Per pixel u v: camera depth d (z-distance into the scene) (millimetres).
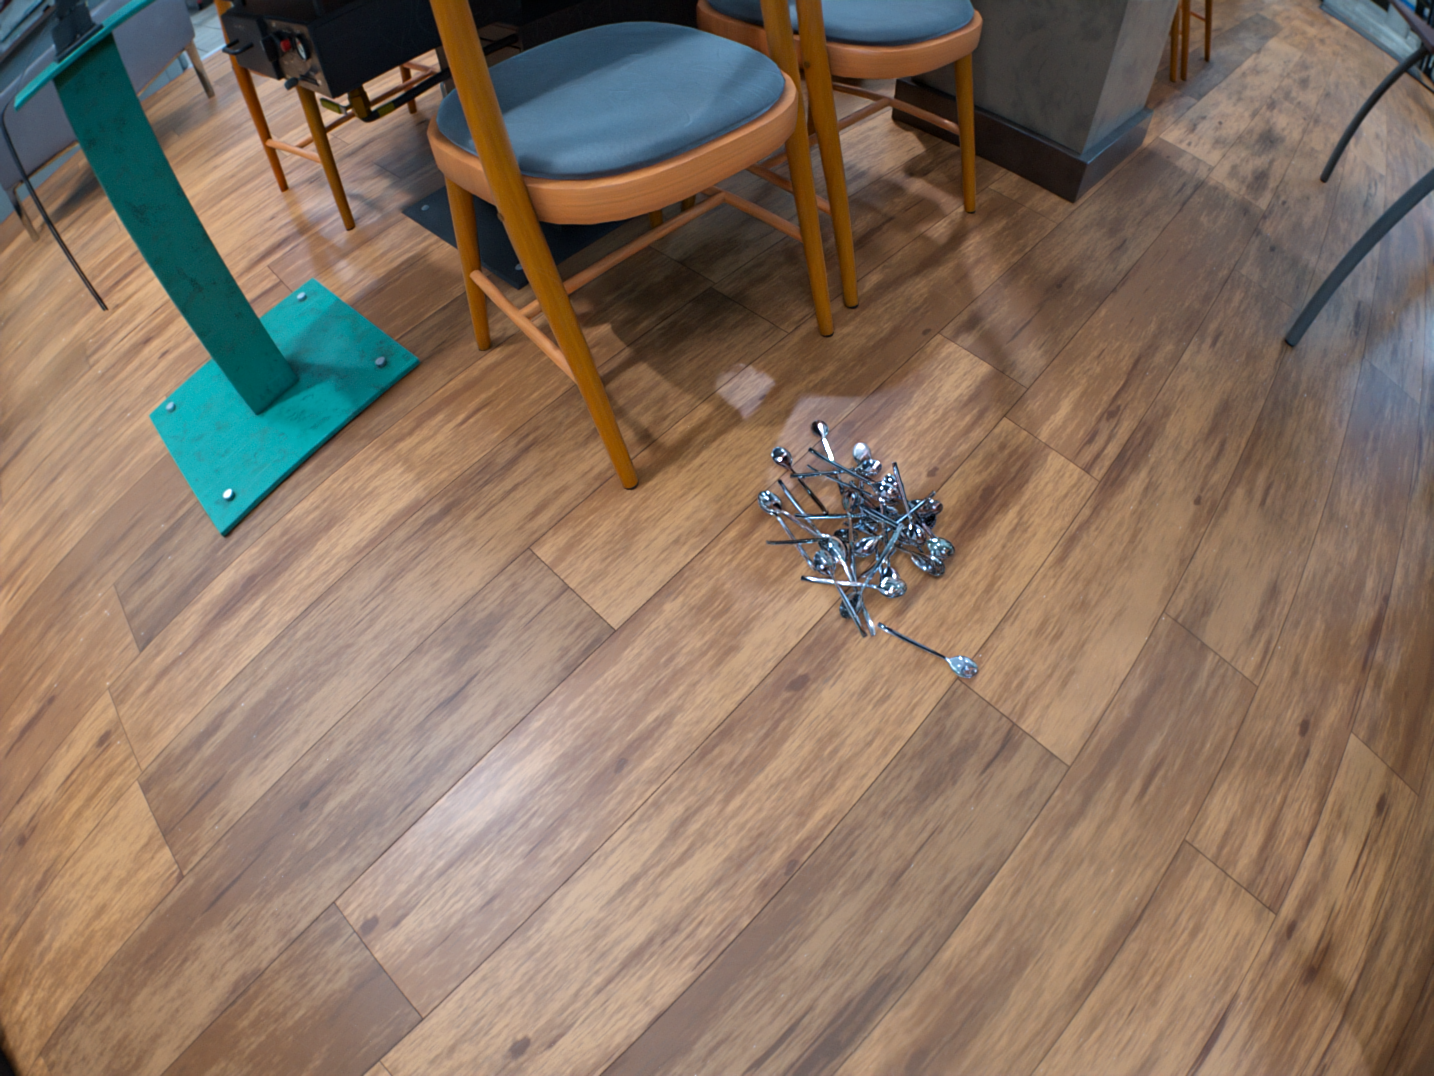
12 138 1198
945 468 1012
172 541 968
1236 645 869
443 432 1056
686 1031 667
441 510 985
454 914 723
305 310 1203
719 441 1037
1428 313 1292
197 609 908
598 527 968
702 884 746
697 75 733
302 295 1213
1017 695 846
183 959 663
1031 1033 653
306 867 739
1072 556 940
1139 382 1103
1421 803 732
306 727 826
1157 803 772
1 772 753
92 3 1533
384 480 1014
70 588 926
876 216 1313
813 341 1136
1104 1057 631
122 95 562
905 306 1180
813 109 907
